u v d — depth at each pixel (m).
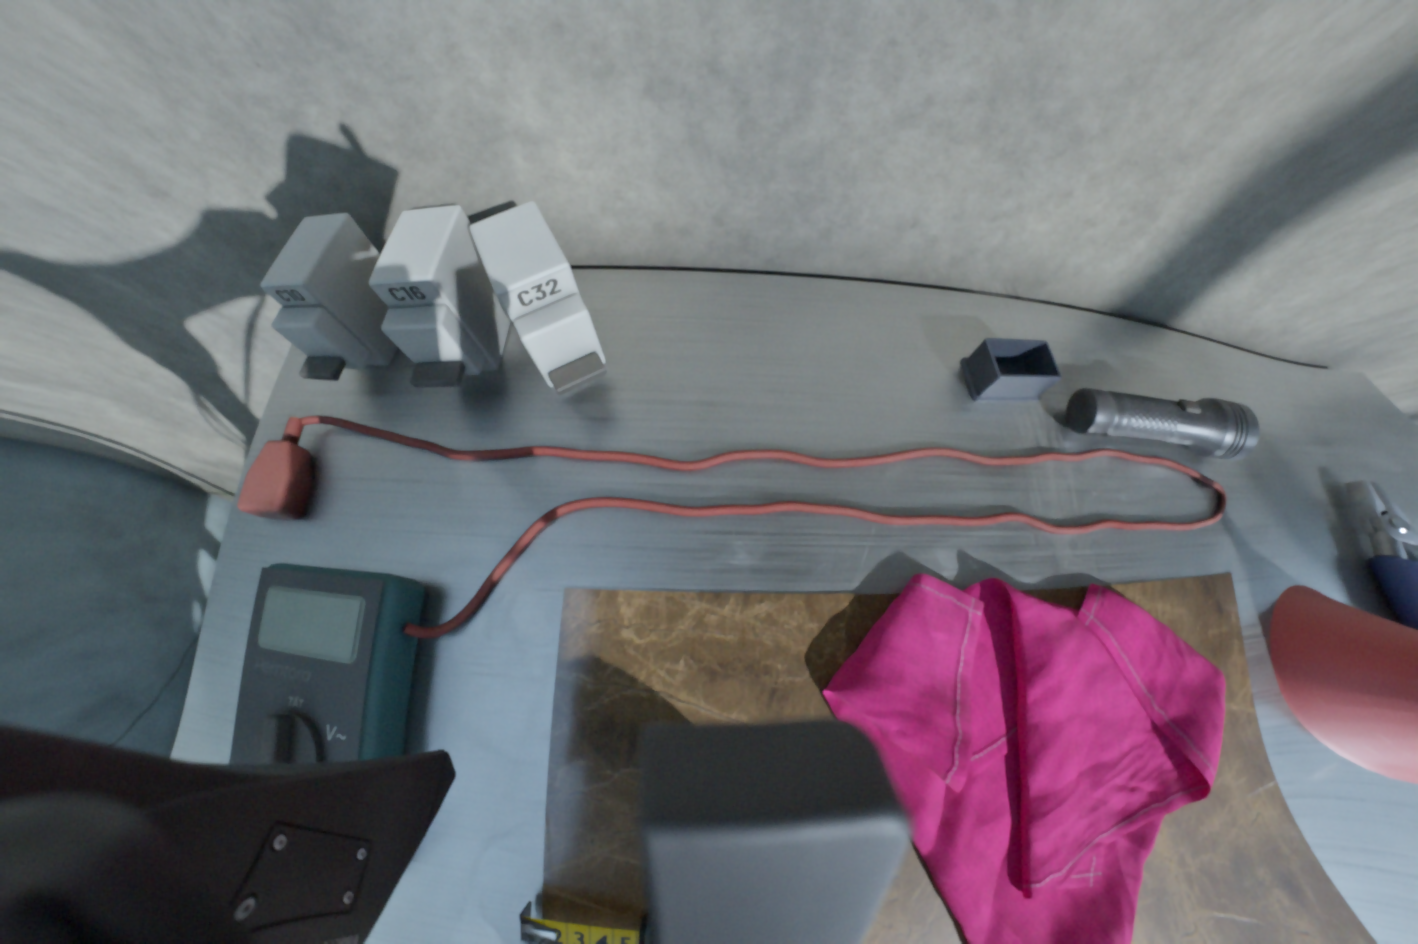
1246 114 0.154
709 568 0.222
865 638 0.205
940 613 0.208
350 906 0.071
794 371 0.264
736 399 0.256
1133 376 0.281
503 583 0.214
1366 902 0.167
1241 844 0.171
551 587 0.215
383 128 0.193
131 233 0.223
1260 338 0.306
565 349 0.212
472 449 0.238
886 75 0.178
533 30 0.159
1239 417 0.224
